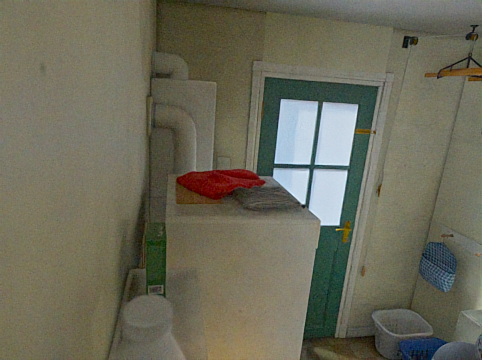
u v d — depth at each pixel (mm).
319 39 2027
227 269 922
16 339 213
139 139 1007
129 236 805
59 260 294
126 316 279
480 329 1755
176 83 1447
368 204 2396
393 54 2142
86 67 372
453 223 2364
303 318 1019
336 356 2493
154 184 1549
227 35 1922
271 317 995
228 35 1923
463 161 2293
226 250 906
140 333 271
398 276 2647
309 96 2114
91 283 417
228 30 1915
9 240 201
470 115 2247
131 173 820
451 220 2381
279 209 981
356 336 2713
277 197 1000
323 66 2077
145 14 1130
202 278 915
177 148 1364
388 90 2188
